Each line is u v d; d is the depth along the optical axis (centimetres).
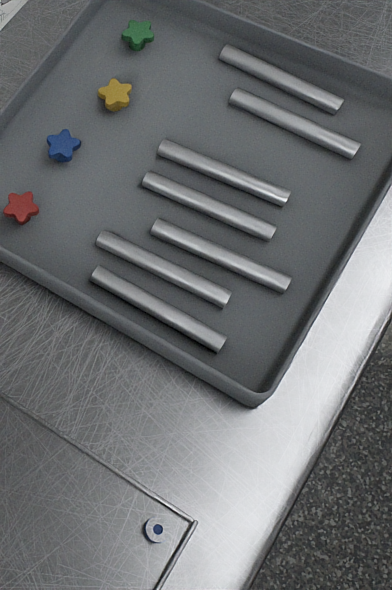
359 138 56.7
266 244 53.9
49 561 46.1
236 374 50.2
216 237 54.6
